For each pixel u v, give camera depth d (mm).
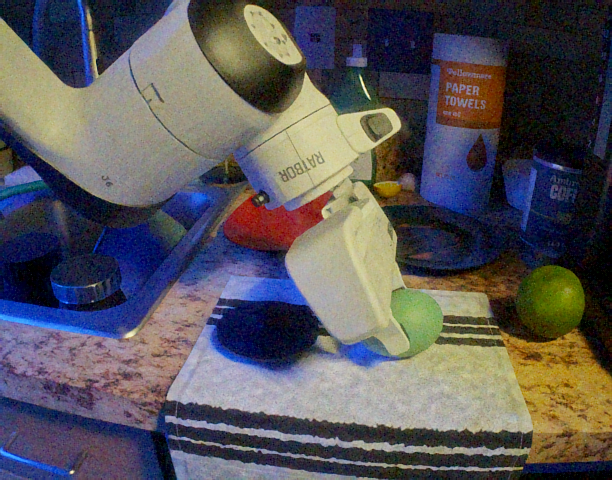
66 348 413
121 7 823
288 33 310
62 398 381
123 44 856
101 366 394
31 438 462
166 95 244
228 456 362
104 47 862
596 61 758
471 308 487
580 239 489
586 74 772
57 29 852
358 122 367
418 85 830
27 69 251
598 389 369
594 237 463
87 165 271
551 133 831
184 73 238
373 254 362
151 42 245
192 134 259
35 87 255
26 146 261
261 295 505
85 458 450
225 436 354
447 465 338
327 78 846
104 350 415
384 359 412
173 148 265
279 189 349
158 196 302
